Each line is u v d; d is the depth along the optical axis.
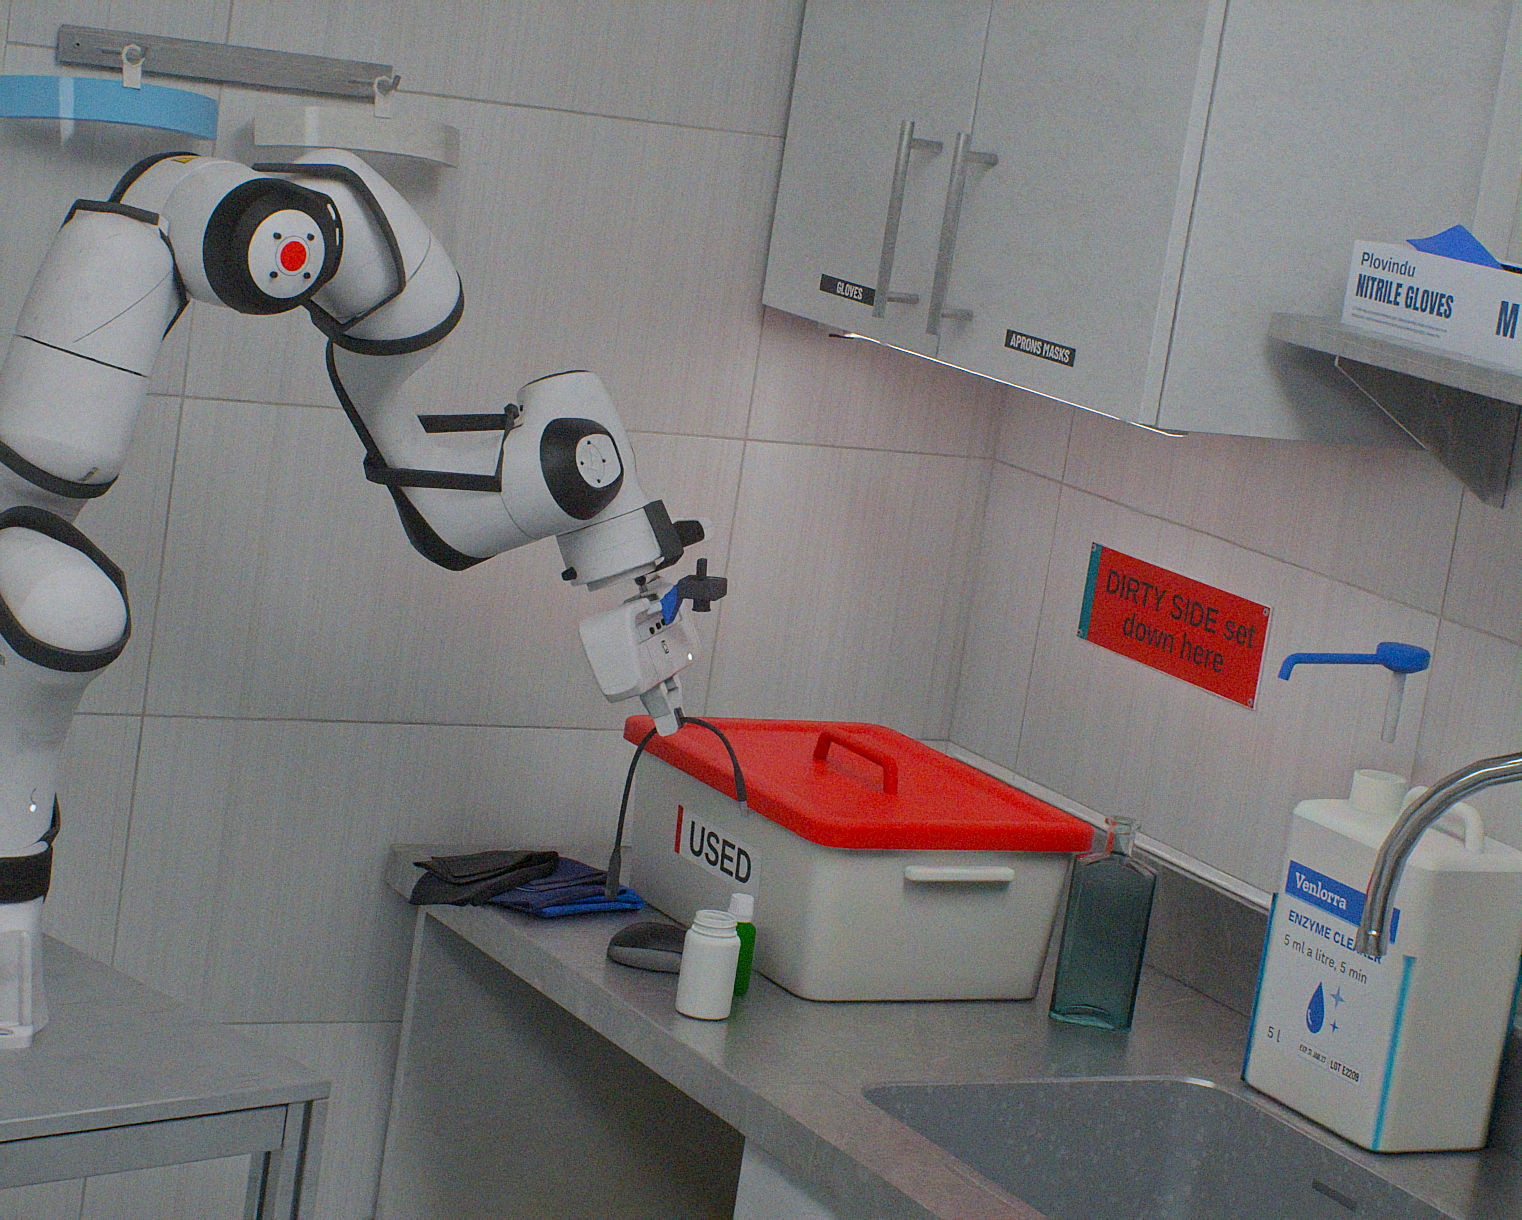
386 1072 3.780
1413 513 3.393
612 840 3.848
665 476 3.786
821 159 3.679
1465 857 3.151
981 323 3.428
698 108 3.713
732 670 3.873
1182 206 3.188
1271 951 3.292
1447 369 3.031
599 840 3.841
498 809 3.776
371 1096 3.778
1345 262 3.282
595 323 3.710
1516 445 3.281
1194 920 3.619
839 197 3.648
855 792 3.474
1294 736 3.524
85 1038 2.991
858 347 3.862
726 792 3.456
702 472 3.805
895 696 3.978
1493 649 3.295
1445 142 3.306
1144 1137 3.306
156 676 3.566
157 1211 3.690
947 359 3.473
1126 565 3.757
